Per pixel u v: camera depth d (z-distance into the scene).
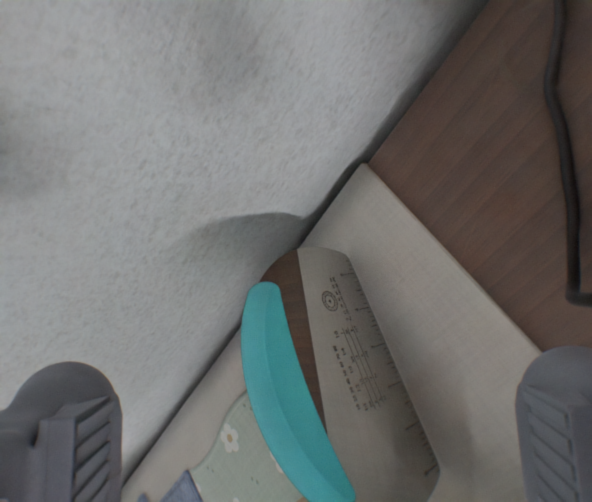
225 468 0.540
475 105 0.327
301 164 0.368
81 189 0.272
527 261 0.305
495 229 0.319
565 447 0.096
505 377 0.307
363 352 0.349
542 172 0.297
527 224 0.304
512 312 0.313
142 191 0.299
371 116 0.369
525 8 0.301
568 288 0.230
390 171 0.379
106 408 0.124
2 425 0.108
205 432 0.571
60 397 0.119
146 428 0.644
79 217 0.287
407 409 0.350
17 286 0.304
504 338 0.309
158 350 0.482
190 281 0.413
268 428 0.260
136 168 0.282
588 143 0.278
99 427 0.120
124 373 0.481
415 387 0.357
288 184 0.380
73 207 0.279
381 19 0.296
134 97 0.244
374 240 0.380
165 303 0.419
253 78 0.277
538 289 0.301
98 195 0.282
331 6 0.267
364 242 0.387
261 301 0.296
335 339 0.336
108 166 0.270
